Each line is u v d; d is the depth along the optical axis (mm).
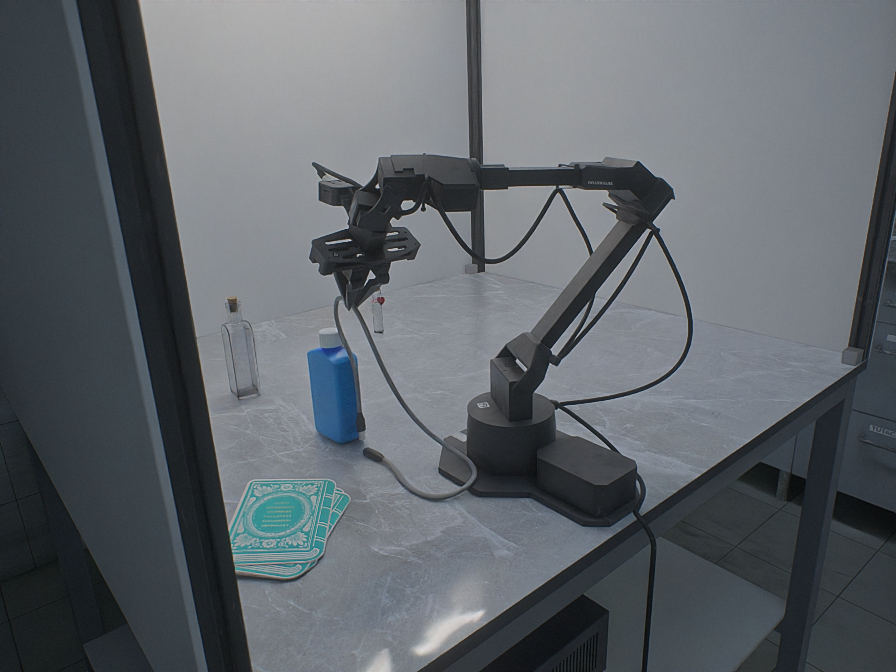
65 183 403
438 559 743
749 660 1643
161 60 1345
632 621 1465
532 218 1844
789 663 1491
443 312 1649
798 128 1265
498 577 711
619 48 1515
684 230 1498
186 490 410
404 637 635
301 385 1234
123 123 347
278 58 1502
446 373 1267
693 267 1503
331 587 705
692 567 1628
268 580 719
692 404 1101
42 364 699
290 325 1589
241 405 1157
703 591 1547
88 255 401
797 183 1290
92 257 394
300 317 1649
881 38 1131
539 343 875
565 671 1236
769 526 2155
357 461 958
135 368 377
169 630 493
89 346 469
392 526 805
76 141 357
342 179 872
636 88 1506
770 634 1721
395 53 1698
